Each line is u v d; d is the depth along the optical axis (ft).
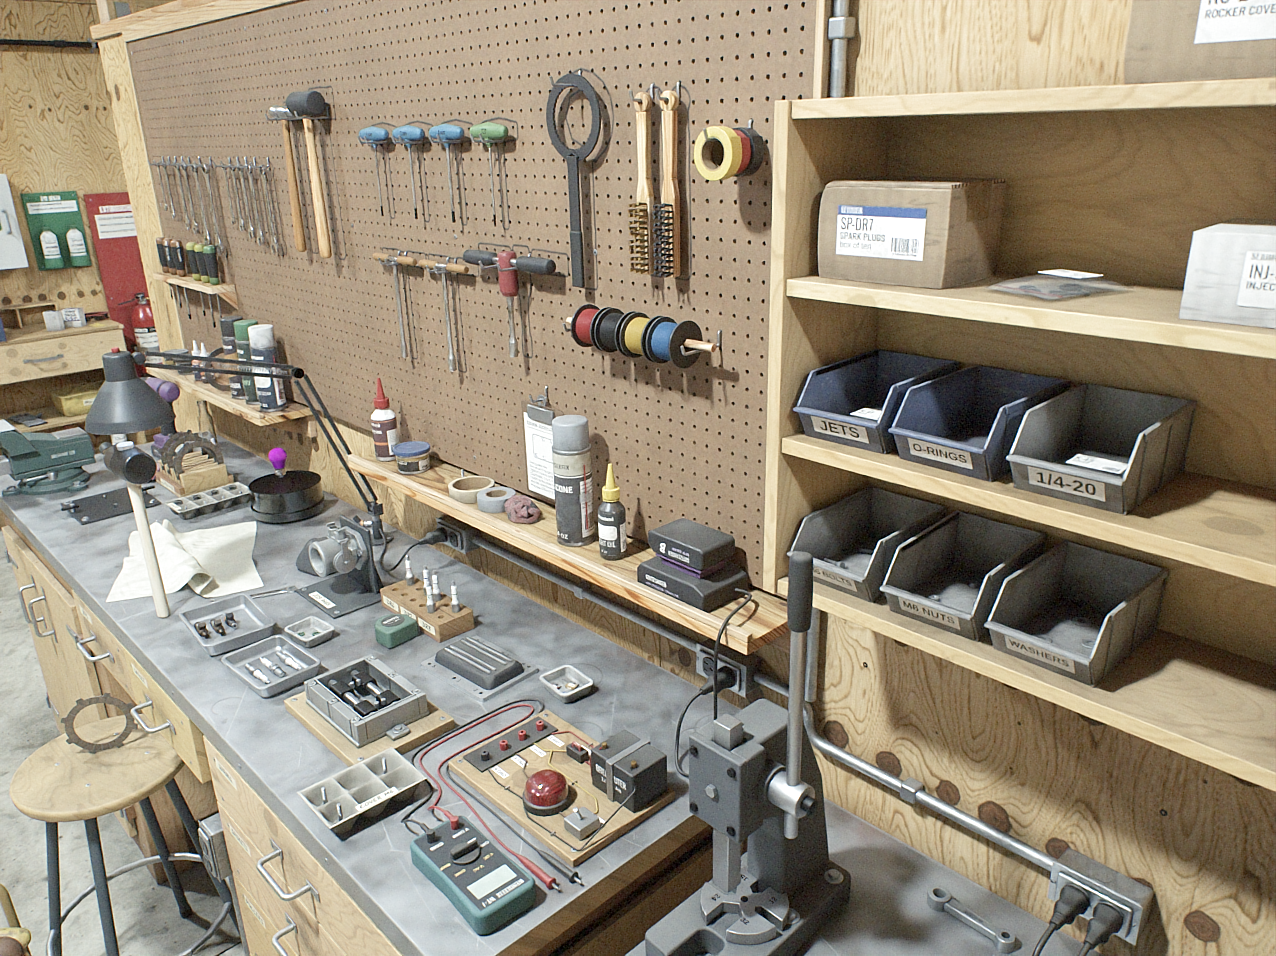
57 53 15.379
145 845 7.911
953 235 3.021
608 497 4.964
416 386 6.588
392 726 4.842
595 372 5.144
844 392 3.693
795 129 3.199
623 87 4.459
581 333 4.785
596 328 4.659
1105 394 3.214
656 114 4.354
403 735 4.814
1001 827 4.082
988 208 3.153
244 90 7.345
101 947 7.374
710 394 4.562
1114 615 2.936
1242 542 2.596
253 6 6.838
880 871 4.311
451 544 6.629
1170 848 3.552
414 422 6.739
